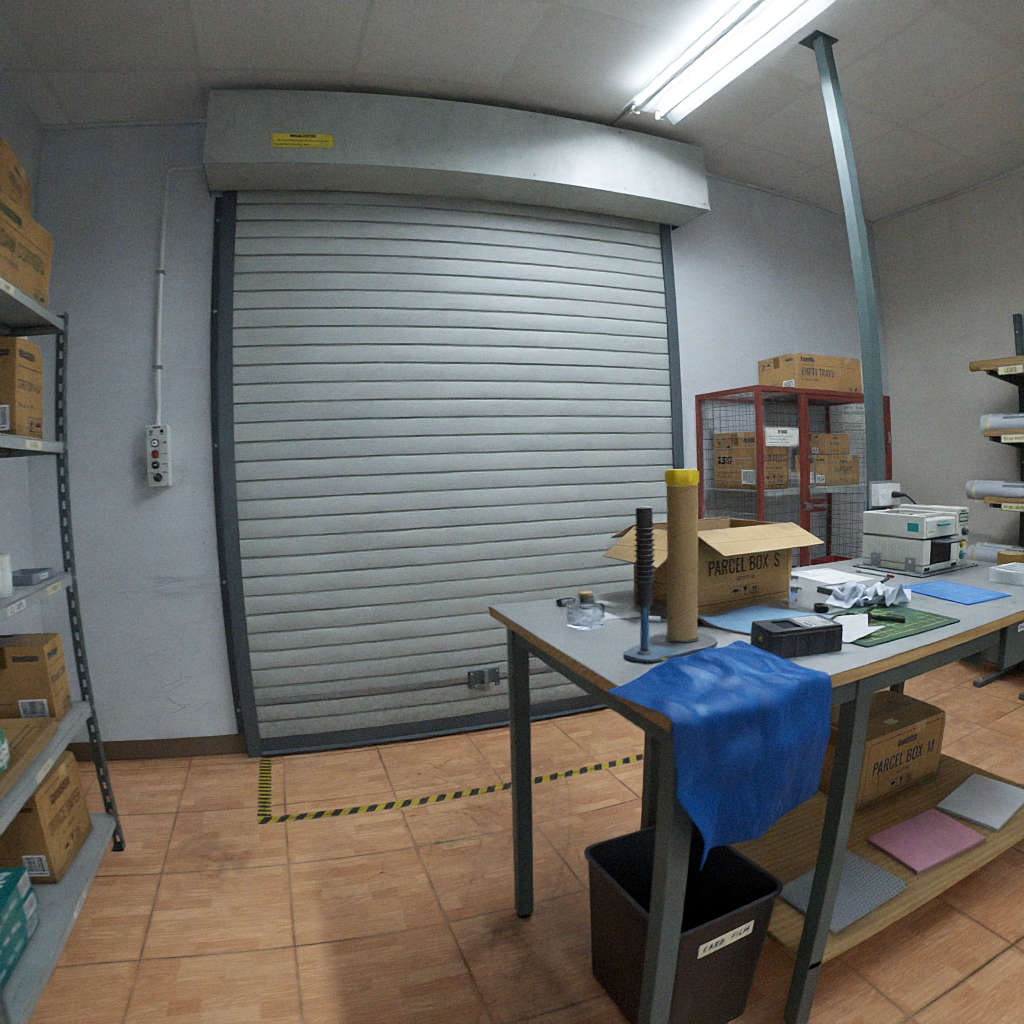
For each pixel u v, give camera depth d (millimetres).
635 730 2721
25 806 1294
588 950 1351
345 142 2216
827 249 3416
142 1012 1080
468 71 2181
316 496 2558
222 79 2041
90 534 2312
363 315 2561
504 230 2736
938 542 1493
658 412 3020
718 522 1568
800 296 3351
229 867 1697
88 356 2262
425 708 2747
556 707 2947
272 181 2302
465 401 2722
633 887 1307
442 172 2367
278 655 2536
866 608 1217
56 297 2195
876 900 1121
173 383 2386
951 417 3193
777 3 1565
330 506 2570
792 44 1863
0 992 867
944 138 2353
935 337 3233
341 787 2270
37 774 1207
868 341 1871
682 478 1043
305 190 2445
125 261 2278
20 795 1100
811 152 2719
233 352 2407
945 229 3020
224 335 2377
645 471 3015
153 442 2306
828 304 3428
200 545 2461
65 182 2156
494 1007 1170
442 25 1866
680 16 1781
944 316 3145
